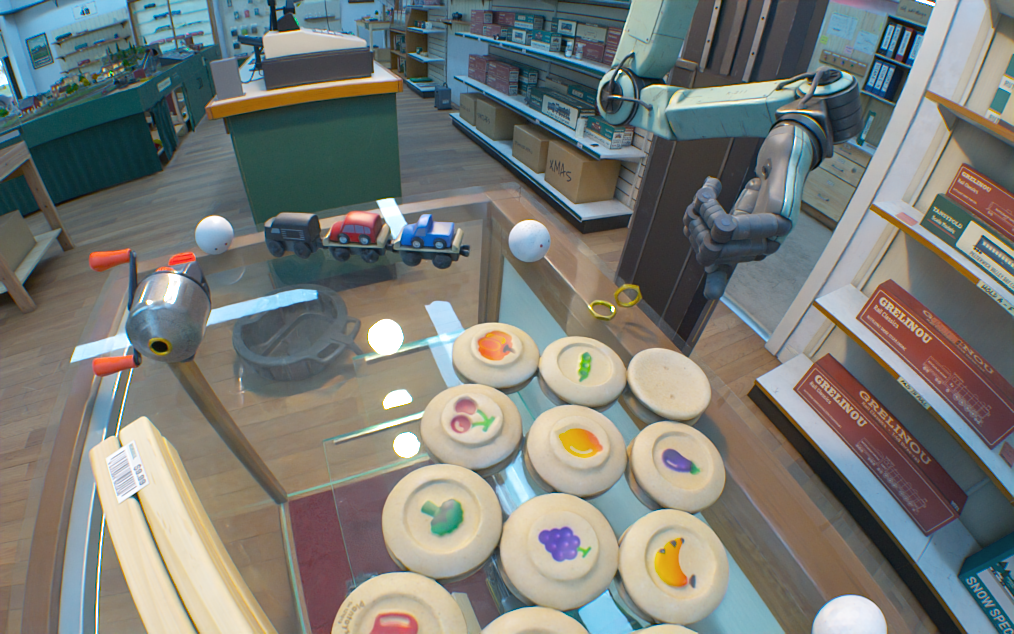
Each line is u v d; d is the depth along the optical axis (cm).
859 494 105.9
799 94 35.3
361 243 37.9
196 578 14.3
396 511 20.3
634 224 88.8
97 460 17.3
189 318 25.2
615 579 19.5
